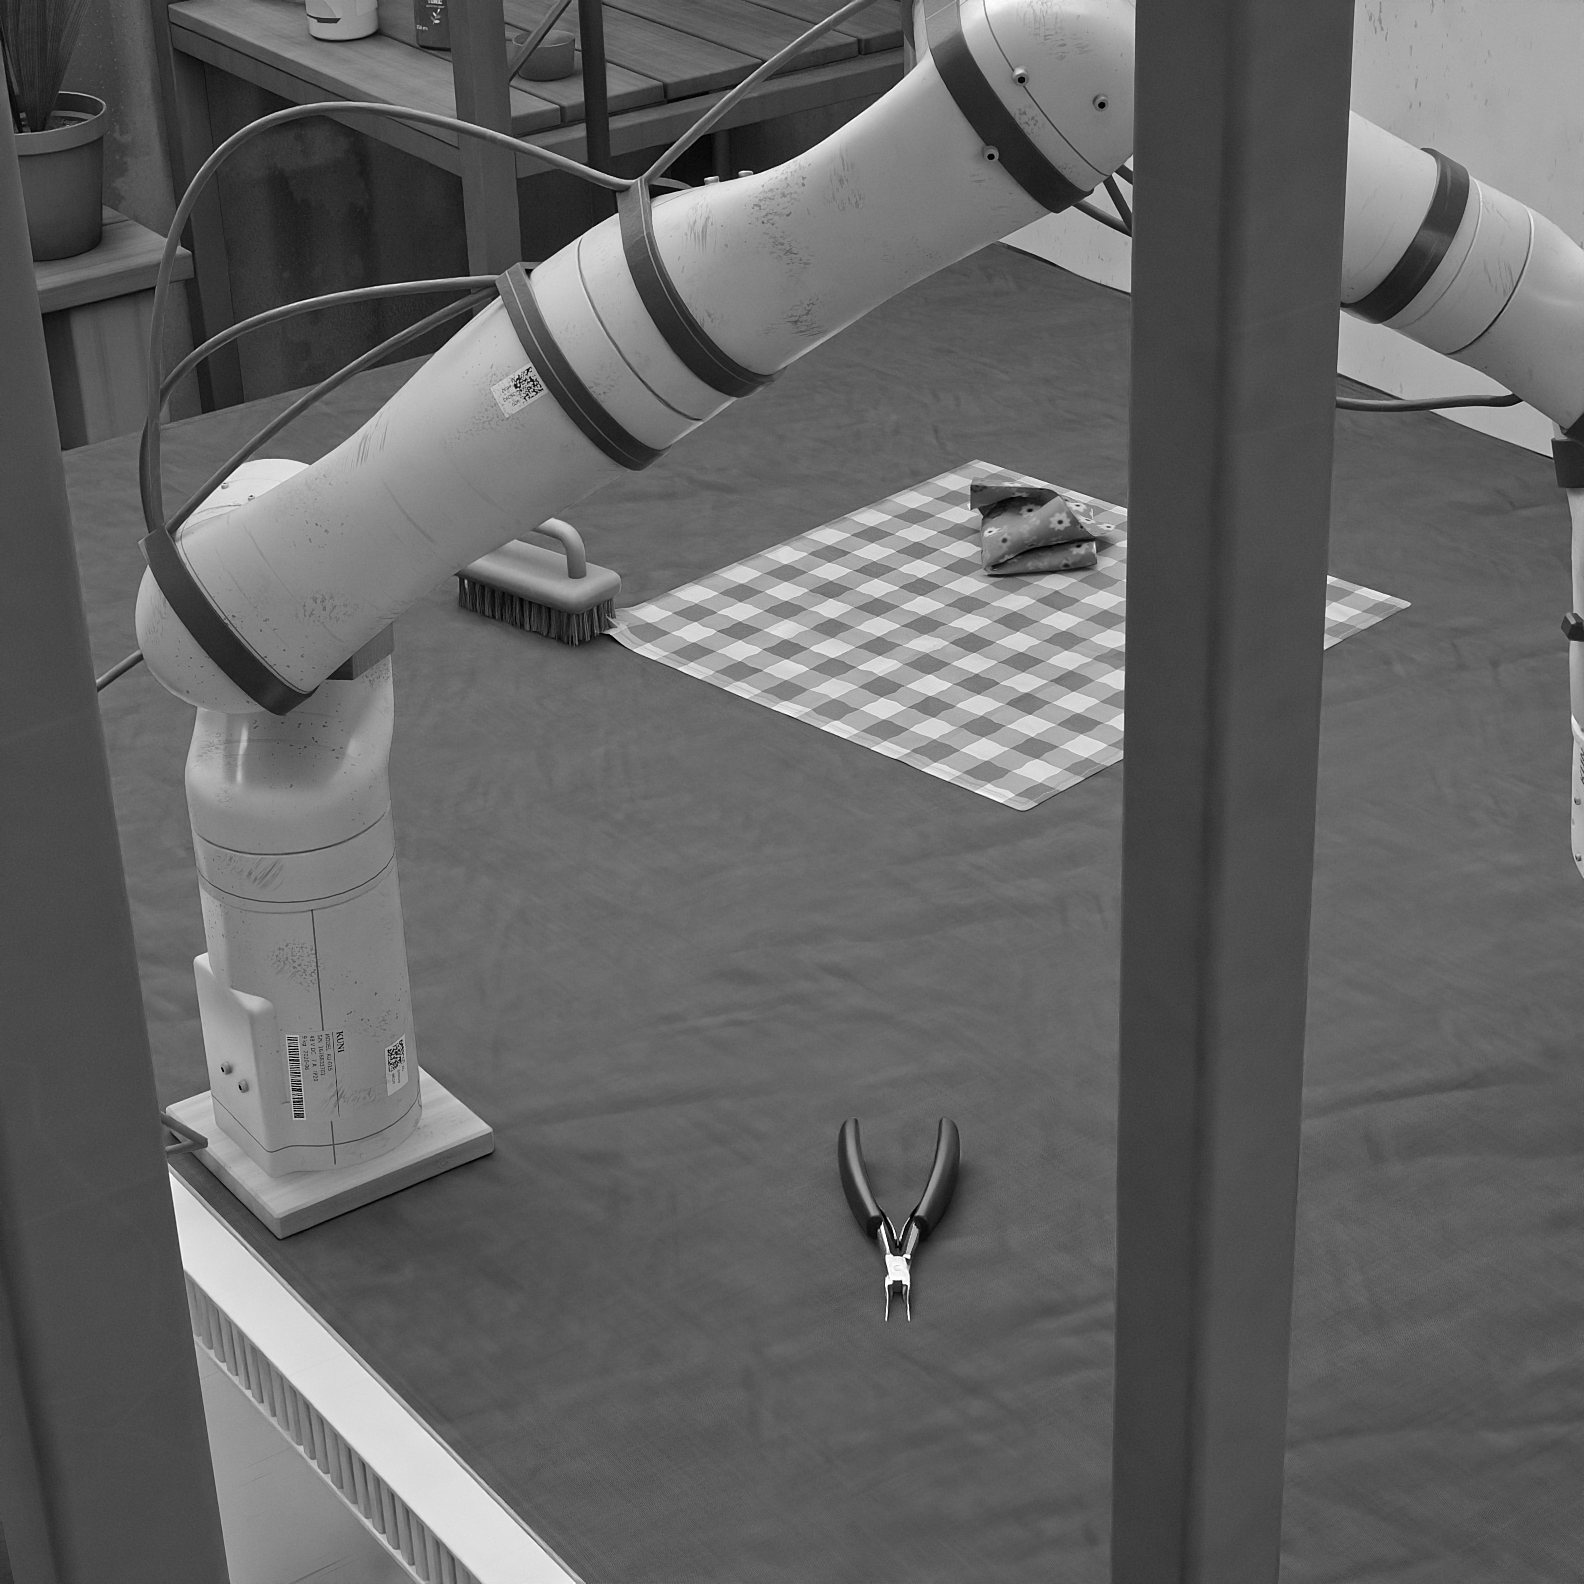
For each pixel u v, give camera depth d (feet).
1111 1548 0.904
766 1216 5.007
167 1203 0.626
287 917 4.855
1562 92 7.203
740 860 5.997
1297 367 0.725
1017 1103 5.260
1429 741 6.326
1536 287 4.377
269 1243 4.987
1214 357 0.715
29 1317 0.617
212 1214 5.086
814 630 6.855
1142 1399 0.867
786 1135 5.200
